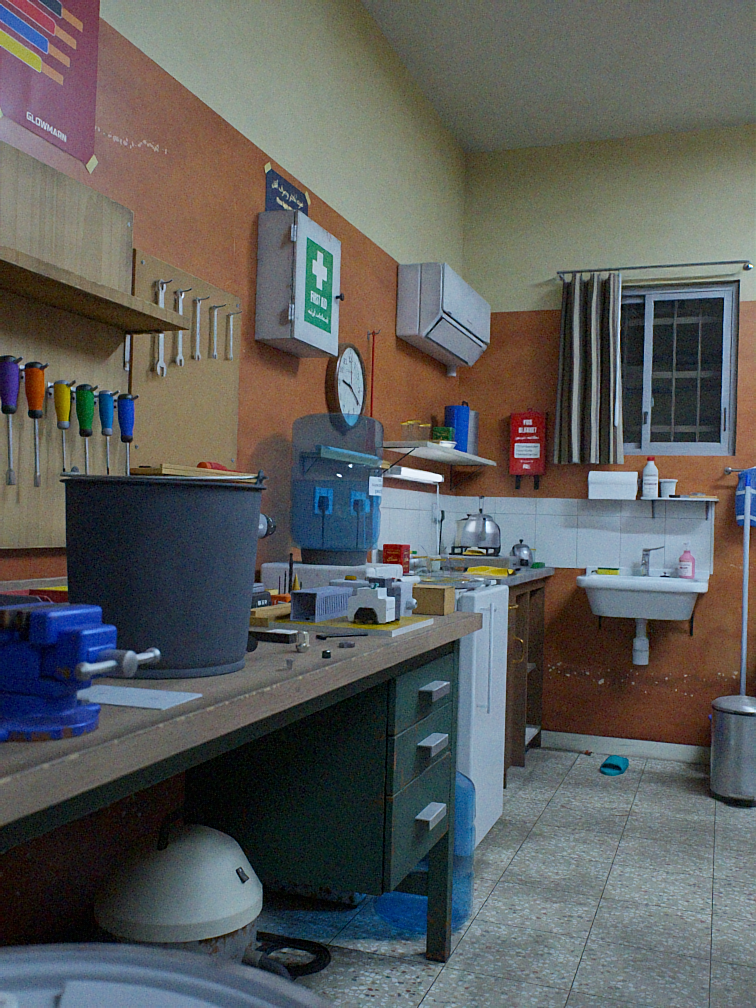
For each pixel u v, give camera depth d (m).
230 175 2.584
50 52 1.893
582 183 4.649
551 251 4.691
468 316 4.187
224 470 2.475
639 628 4.262
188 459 2.386
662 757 4.456
